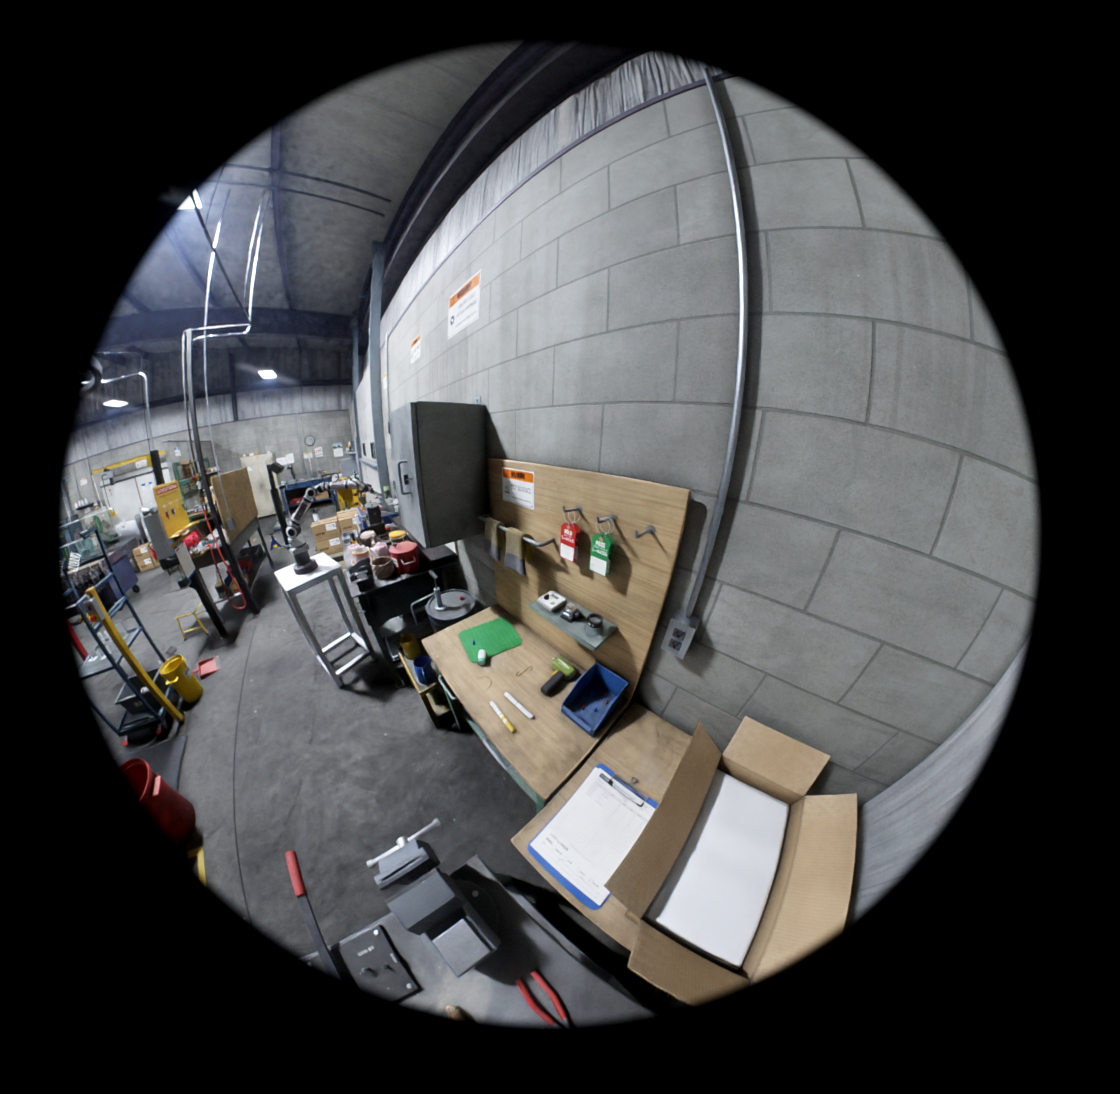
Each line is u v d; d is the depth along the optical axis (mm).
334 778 868
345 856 531
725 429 459
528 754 622
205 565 1427
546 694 817
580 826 432
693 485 542
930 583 206
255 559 2330
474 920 178
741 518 480
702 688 623
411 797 904
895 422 221
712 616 572
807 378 317
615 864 339
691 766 442
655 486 577
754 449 428
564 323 658
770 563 451
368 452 3523
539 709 773
